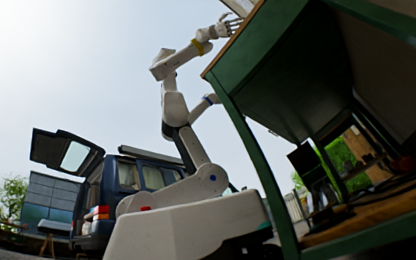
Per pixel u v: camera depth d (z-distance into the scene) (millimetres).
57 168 3813
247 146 422
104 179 2565
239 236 366
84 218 3260
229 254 337
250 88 525
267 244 333
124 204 654
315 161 377
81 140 3010
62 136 2987
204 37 787
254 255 320
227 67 577
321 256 144
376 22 125
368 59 264
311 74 454
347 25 273
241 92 540
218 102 1233
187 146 835
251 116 626
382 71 222
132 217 548
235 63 543
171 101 1028
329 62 402
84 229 2943
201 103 1238
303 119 641
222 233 387
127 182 2801
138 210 605
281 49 408
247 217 391
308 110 594
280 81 493
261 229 353
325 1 239
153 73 970
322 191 283
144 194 647
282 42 391
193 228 429
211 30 741
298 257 182
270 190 315
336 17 301
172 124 940
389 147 313
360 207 189
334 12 294
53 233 4081
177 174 3675
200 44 850
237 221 395
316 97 532
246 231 363
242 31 532
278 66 452
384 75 221
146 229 488
